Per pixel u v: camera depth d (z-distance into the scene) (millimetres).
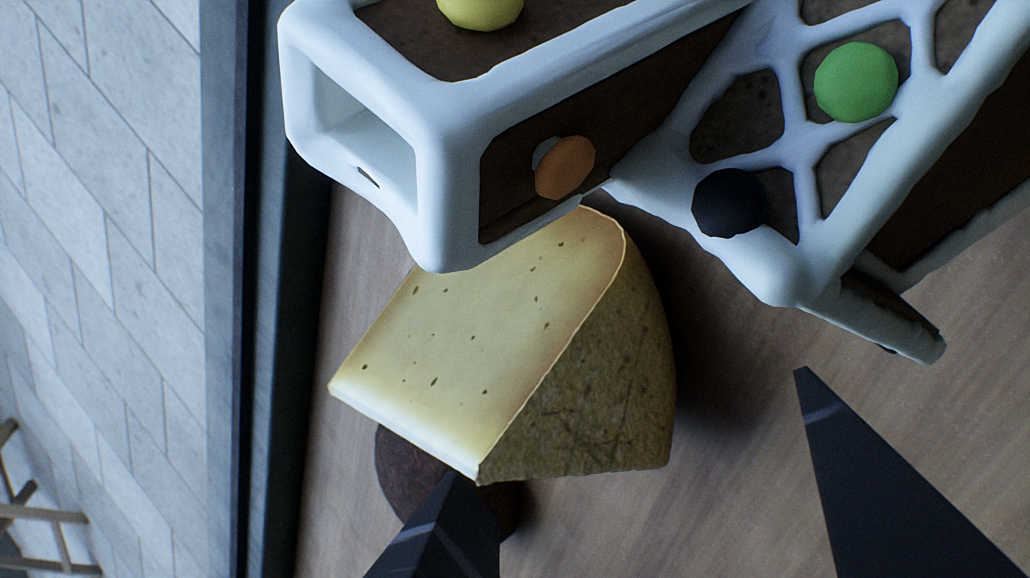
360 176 227
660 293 489
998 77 213
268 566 969
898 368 412
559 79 207
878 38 222
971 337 384
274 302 711
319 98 224
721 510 523
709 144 233
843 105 219
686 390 504
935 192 279
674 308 486
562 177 213
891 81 217
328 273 705
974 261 370
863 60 219
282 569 991
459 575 151
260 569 970
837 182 223
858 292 238
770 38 230
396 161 226
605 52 211
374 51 207
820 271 219
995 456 398
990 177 298
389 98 202
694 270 467
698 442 514
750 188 221
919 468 426
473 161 203
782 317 443
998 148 288
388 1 220
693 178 228
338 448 812
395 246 632
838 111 219
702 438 511
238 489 895
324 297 724
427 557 146
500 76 205
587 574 636
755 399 474
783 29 229
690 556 557
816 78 222
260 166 644
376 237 643
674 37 220
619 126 227
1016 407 383
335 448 816
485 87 203
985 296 373
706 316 474
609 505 589
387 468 648
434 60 209
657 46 218
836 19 225
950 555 111
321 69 217
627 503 577
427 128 198
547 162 211
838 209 220
